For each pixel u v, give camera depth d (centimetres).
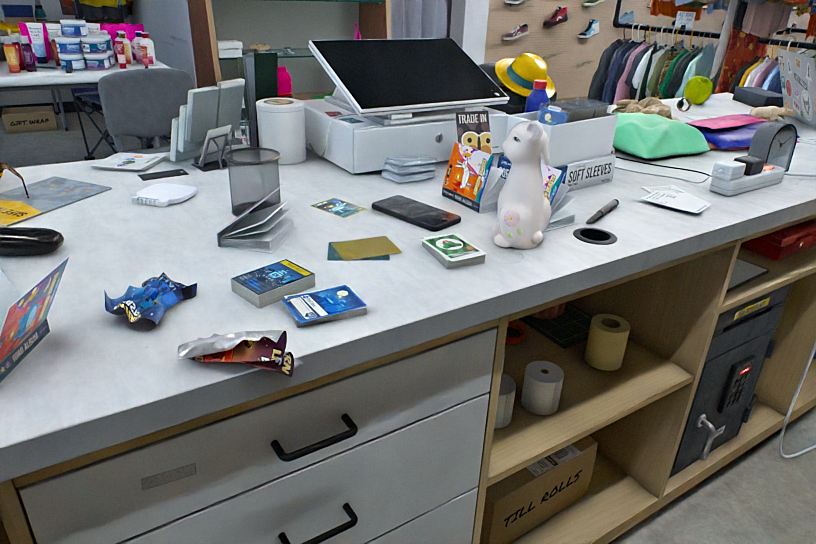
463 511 103.1
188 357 61.1
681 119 193.3
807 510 166.0
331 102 140.8
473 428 95.1
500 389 114.2
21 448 52.6
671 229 105.0
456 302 78.1
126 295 72.4
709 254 125.8
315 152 137.2
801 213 123.5
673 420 142.6
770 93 218.0
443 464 94.5
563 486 142.5
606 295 151.6
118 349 65.3
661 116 158.7
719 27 815.7
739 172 121.8
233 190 103.7
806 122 194.2
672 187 126.2
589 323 153.1
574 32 673.4
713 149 158.9
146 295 72.2
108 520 64.5
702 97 215.4
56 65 334.4
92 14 491.4
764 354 161.2
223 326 70.4
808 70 182.8
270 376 64.6
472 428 95.0
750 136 158.2
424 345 81.3
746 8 348.7
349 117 129.5
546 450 111.5
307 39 448.3
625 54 415.8
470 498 102.7
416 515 95.8
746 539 156.4
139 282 79.2
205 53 386.2
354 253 89.9
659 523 159.8
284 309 74.6
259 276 78.1
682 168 139.7
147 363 63.3
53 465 58.6
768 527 160.2
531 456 109.8
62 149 448.3
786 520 162.6
